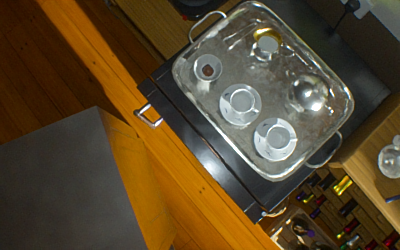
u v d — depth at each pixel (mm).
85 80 1819
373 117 920
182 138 899
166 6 1064
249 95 866
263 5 939
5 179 1022
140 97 1794
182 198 1694
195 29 1047
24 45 1868
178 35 1045
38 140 1042
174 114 911
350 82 913
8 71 1842
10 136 1773
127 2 1071
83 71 1829
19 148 1039
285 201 1482
